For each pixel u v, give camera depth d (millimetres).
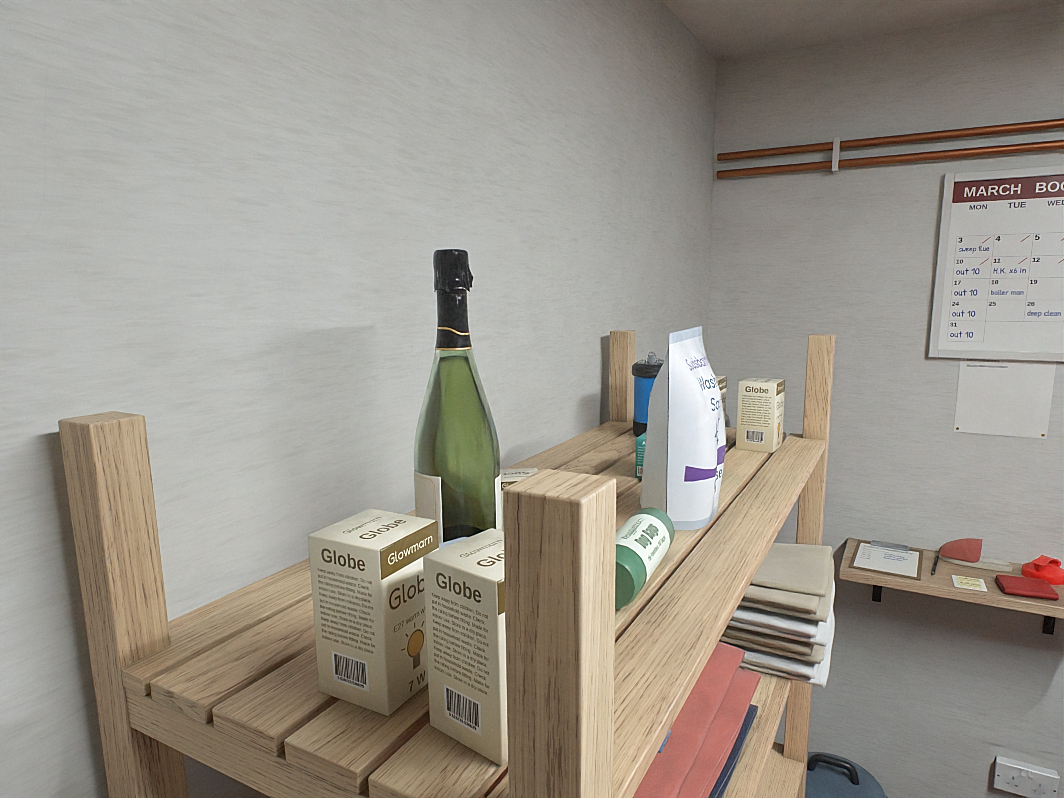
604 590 333
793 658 1070
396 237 855
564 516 307
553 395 1268
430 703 444
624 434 1315
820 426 1246
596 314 1411
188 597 639
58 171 516
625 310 1552
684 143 1835
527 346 1168
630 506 887
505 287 1091
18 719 521
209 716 479
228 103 637
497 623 393
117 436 504
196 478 637
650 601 621
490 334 1062
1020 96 1715
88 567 518
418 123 875
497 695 401
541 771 337
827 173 1951
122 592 517
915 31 1798
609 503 330
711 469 794
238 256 658
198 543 644
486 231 1031
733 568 690
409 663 474
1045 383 1782
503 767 417
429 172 902
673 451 778
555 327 1254
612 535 337
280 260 702
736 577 669
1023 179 1731
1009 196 1750
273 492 717
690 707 847
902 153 1856
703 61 1929
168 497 614
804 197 1990
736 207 2086
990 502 1886
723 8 1655
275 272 698
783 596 1049
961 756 2025
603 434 1317
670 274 1815
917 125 1829
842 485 2065
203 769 667
